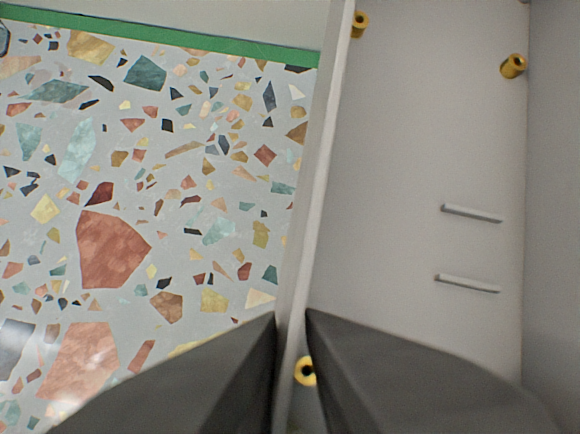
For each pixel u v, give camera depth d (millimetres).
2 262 317
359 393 64
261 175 336
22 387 291
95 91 361
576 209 146
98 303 307
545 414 54
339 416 99
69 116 354
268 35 366
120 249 319
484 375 65
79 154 344
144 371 80
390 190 167
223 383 73
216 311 305
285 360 107
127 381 75
